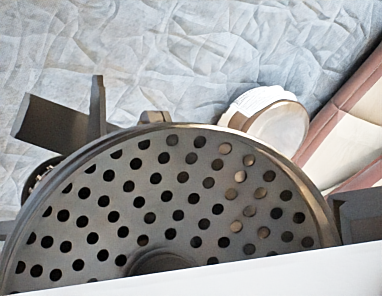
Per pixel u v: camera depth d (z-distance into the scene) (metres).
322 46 0.631
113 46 0.537
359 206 0.112
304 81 0.647
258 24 0.585
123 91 0.569
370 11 0.630
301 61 0.631
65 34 0.513
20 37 0.501
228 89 0.614
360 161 0.729
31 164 0.577
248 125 0.590
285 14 0.589
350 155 0.715
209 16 0.558
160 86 0.580
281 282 0.065
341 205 0.114
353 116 0.676
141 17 0.532
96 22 0.517
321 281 0.064
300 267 0.068
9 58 0.508
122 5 0.518
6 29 0.493
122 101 0.576
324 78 0.657
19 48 0.506
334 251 0.072
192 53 0.574
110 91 0.565
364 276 0.064
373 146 0.722
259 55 0.603
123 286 0.070
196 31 0.560
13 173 0.574
